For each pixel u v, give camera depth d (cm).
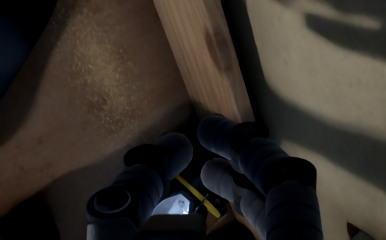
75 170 50.3
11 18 36.4
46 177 48.6
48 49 44.2
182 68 52.3
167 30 49.8
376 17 34.5
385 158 43.0
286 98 49.9
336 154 48.7
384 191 46.0
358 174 47.7
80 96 47.7
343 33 38.0
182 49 49.6
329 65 41.6
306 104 47.7
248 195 29.0
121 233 24.2
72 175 50.3
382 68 37.0
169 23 48.5
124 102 50.9
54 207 50.4
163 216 15.4
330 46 40.1
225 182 30.5
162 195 30.0
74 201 51.5
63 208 51.1
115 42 47.8
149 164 29.0
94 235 24.5
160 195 28.9
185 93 55.2
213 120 29.9
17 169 46.5
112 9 46.4
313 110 47.4
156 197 28.3
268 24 44.9
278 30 44.3
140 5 48.0
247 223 65.2
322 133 48.5
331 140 48.0
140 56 50.1
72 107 47.6
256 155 26.8
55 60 44.9
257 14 45.4
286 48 44.9
